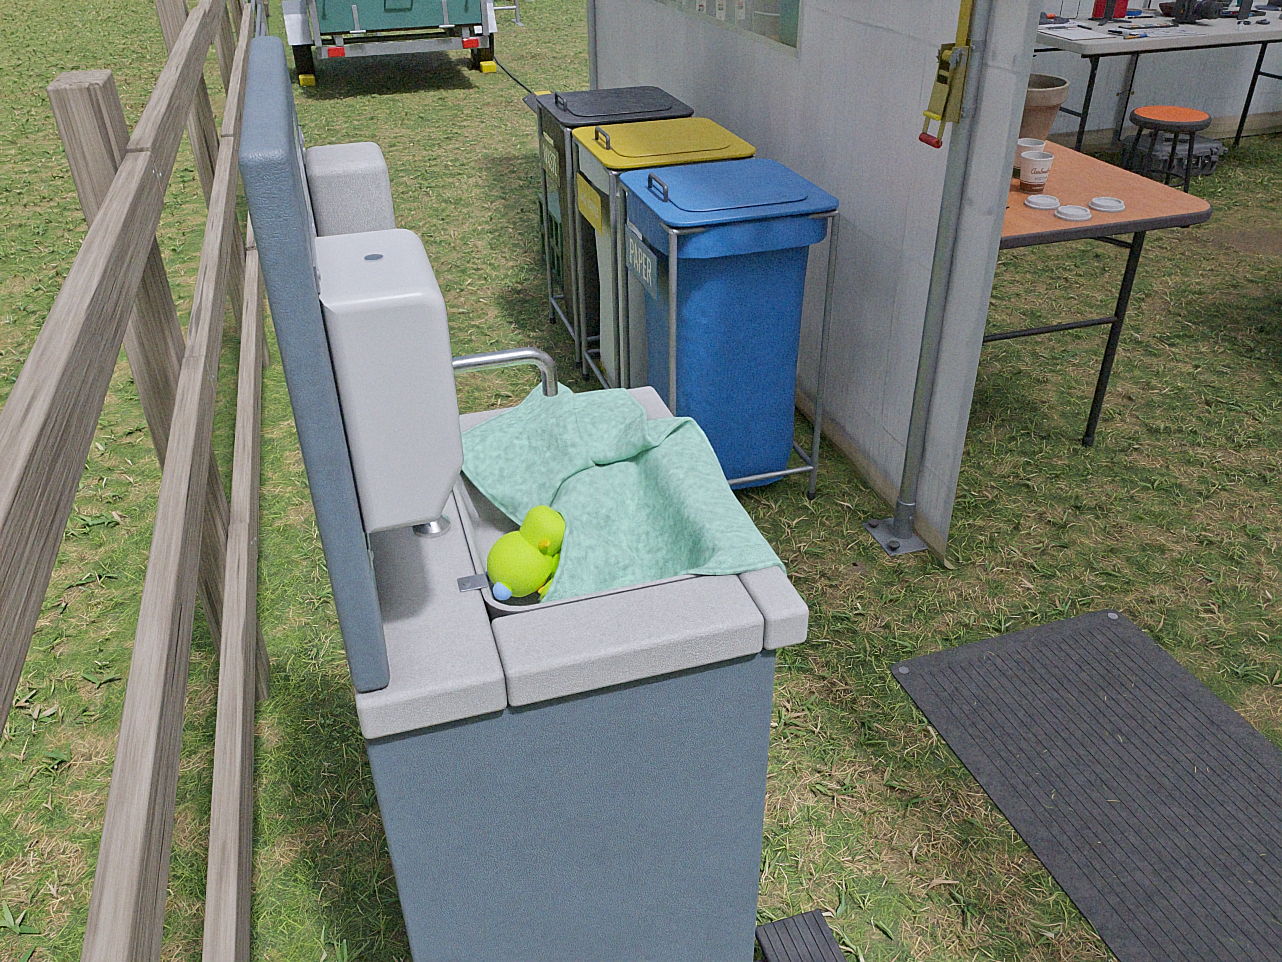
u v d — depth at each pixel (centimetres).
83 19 1075.8
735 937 133.7
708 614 104.9
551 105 327.3
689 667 104.8
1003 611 235.6
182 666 122.5
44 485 83.9
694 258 236.2
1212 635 229.5
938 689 215.8
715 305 243.4
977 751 201.2
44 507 83.0
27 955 166.3
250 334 281.3
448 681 97.2
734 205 233.5
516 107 695.5
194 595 136.9
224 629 174.0
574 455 132.4
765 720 113.8
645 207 241.6
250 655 175.4
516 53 872.1
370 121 667.5
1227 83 580.2
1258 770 195.8
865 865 179.8
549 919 120.4
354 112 690.6
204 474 161.0
